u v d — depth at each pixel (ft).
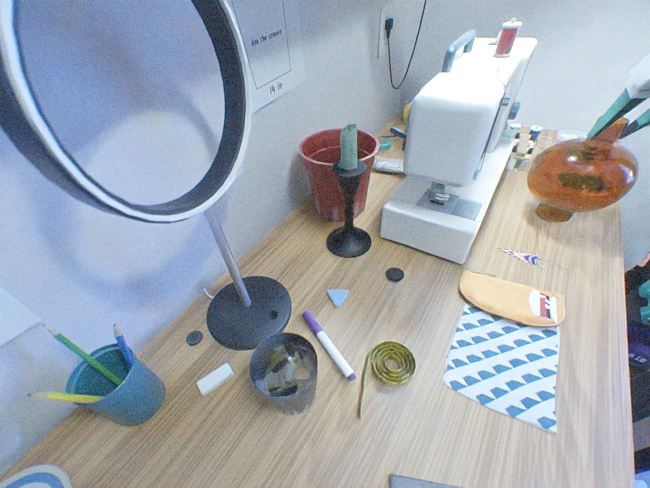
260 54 1.668
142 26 1.167
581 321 1.512
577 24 2.526
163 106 1.335
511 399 1.281
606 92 2.677
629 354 3.345
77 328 1.360
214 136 1.615
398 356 1.434
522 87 2.961
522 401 1.273
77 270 1.274
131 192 1.349
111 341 1.525
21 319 1.155
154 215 0.921
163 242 1.579
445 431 1.221
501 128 2.084
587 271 1.726
